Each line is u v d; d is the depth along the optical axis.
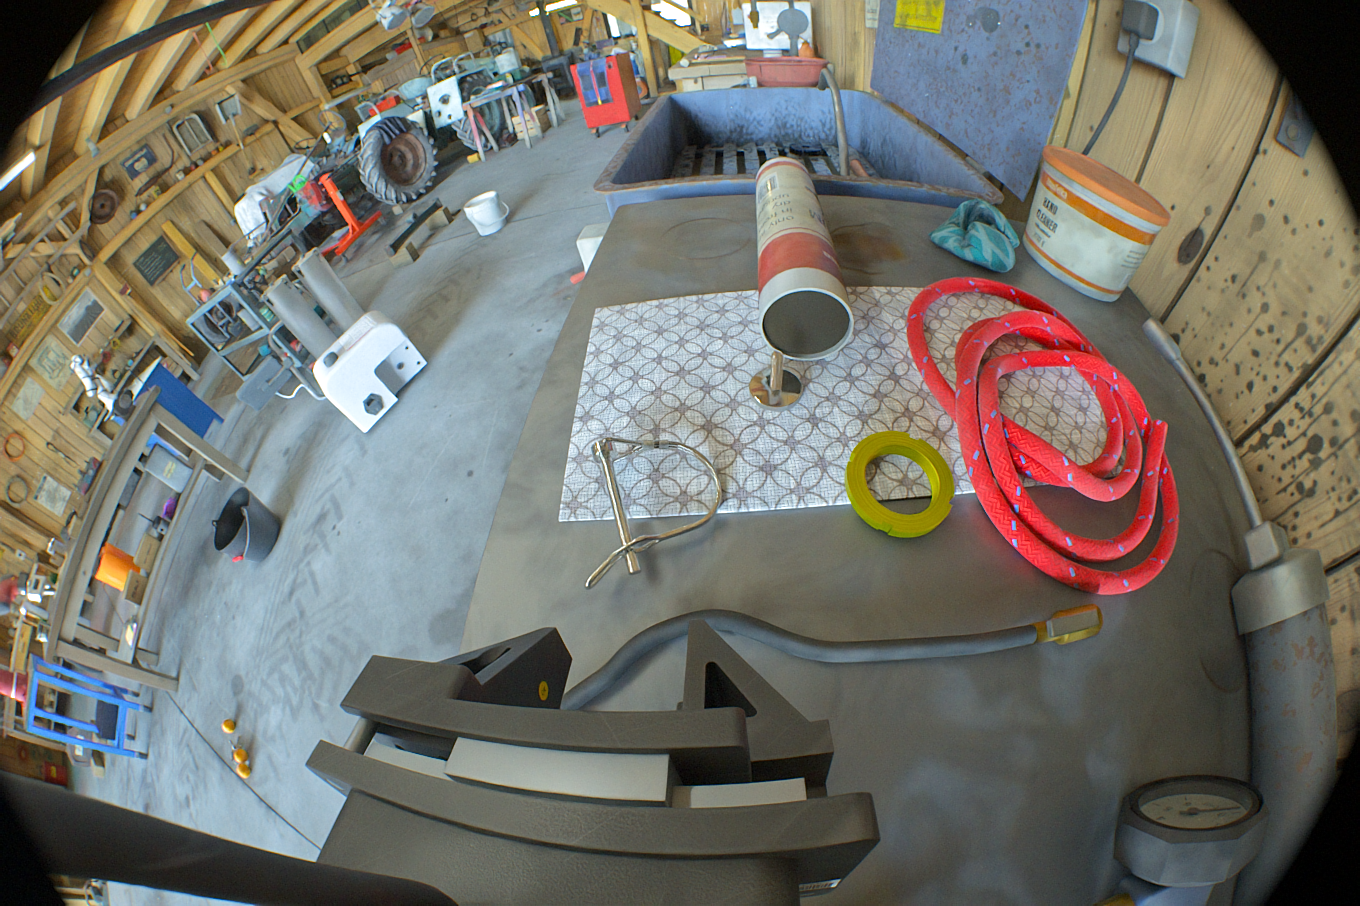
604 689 0.161
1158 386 0.183
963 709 0.133
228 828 0.714
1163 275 0.203
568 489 0.218
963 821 0.107
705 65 1.292
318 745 0.057
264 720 0.977
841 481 0.195
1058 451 0.154
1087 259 0.216
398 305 2.217
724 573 0.184
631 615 0.181
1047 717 0.119
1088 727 0.109
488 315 1.886
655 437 0.225
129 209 1.669
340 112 4.432
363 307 2.369
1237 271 0.109
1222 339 0.145
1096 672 0.120
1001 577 0.157
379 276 2.612
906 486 0.187
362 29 2.980
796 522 0.191
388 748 0.065
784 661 0.160
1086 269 0.223
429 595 1.166
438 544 1.256
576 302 0.309
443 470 1.414
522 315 1.821
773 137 0.862
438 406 1.602
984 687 0.135
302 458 1.653
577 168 2.959
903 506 0.185
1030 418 0.191
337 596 1.213
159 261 2.382
